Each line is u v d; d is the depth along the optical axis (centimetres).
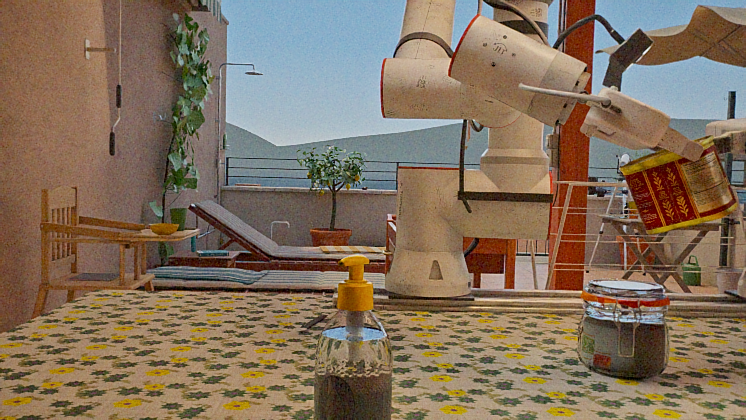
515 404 73.0
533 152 117.8
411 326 107.8
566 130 347.6
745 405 74.7
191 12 632.9
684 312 121.0
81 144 377.3
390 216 343.7
